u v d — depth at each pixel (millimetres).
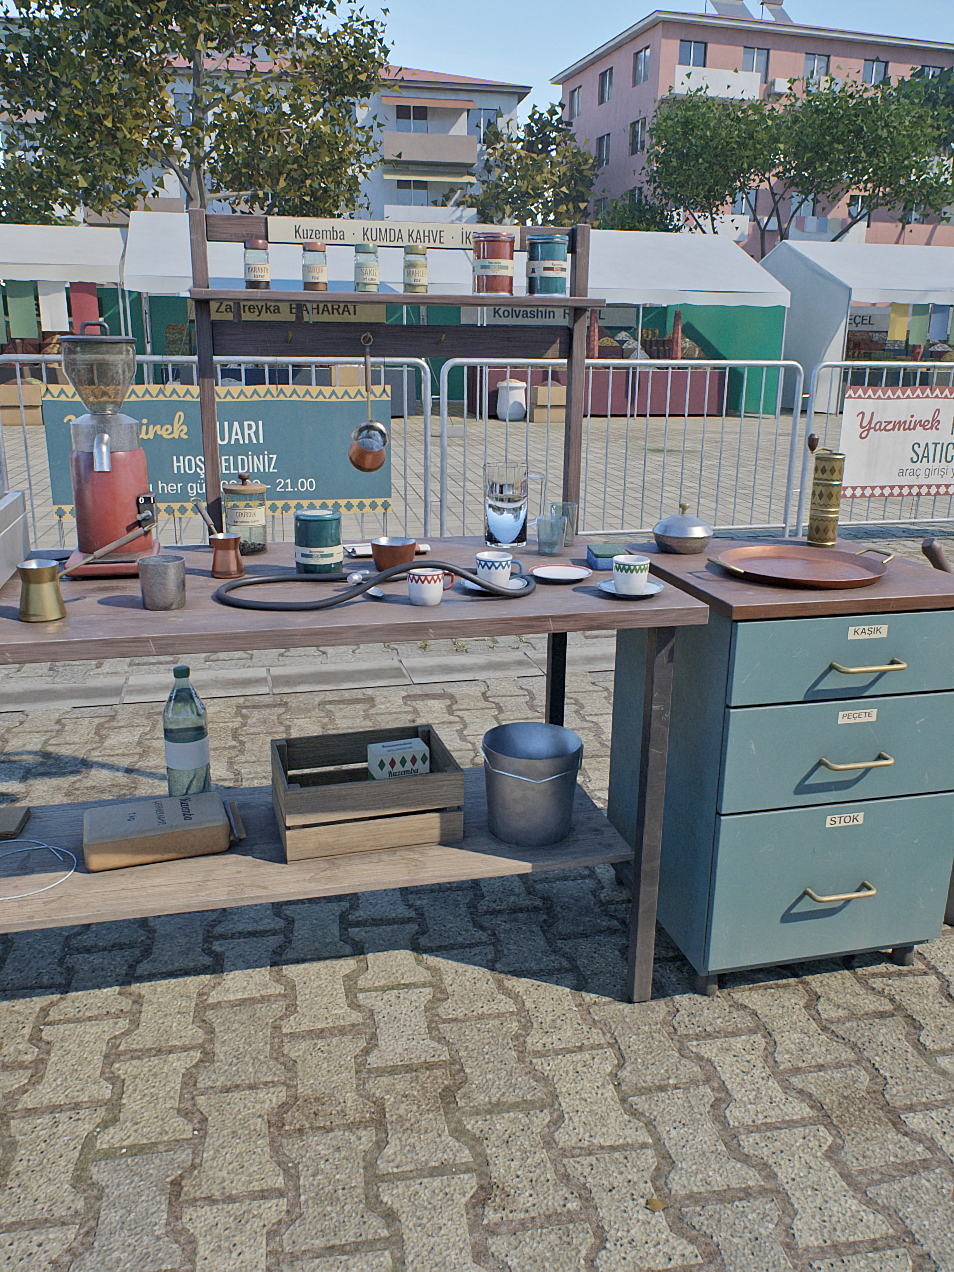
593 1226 1427
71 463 1810
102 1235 1399
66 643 1428
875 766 1776
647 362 5589
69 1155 1536
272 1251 1381
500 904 2232
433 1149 1555
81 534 1836
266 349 1997
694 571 1901
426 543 2131
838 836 1847
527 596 1700
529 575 1854
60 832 2001
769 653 1707
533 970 2004
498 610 1609
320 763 2121
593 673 3813
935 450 6191
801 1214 1447
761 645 1699
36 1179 1491
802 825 1821
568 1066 1736
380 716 3340
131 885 1812
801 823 1819
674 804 1956
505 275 1975
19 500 1841
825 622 1717
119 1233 1403
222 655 3954
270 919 2164
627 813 2199
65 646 1429
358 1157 1539
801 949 1899
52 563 1541
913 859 1905
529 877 2348
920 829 1889
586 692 3590
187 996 1908
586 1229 1418
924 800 1873
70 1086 1676
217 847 1915
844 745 1796
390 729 2147
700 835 1852
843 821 1840
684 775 1905
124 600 1642
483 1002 1902
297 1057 1751
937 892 1941
